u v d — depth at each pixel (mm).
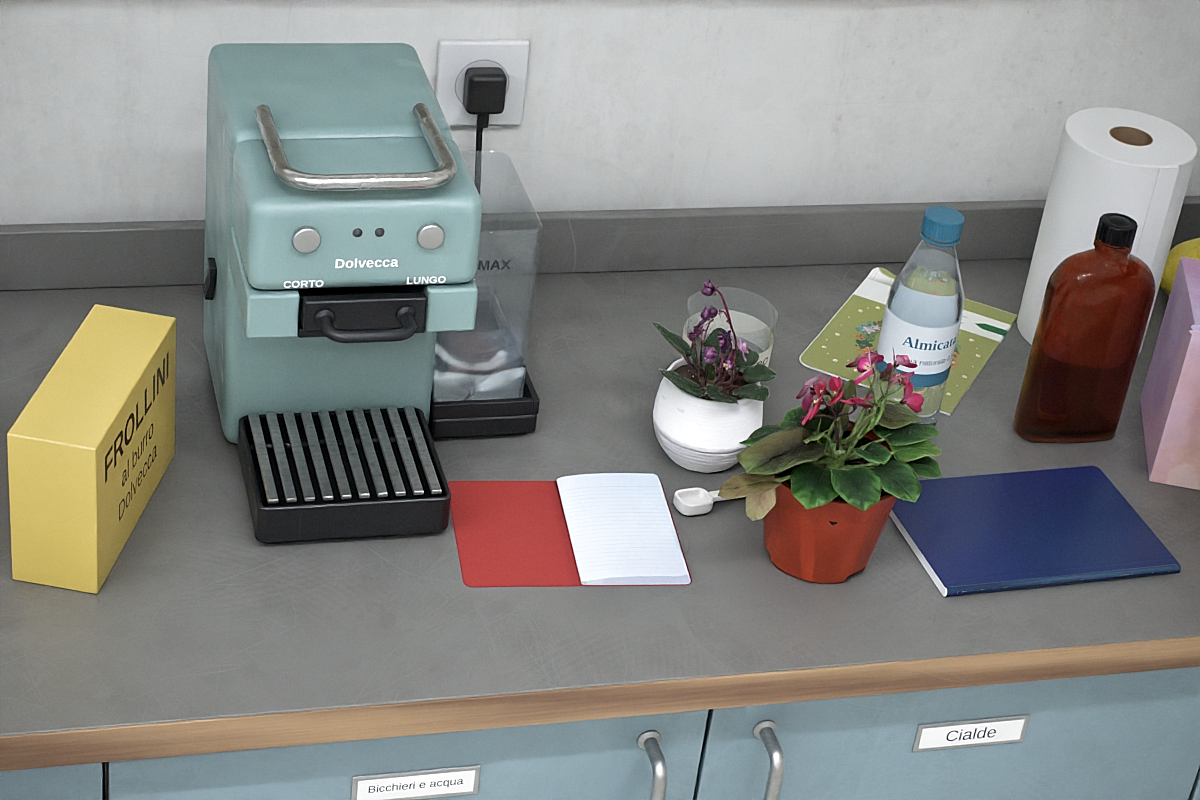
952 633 1722
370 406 1823
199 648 1609
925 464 1730
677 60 2085
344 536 1725
